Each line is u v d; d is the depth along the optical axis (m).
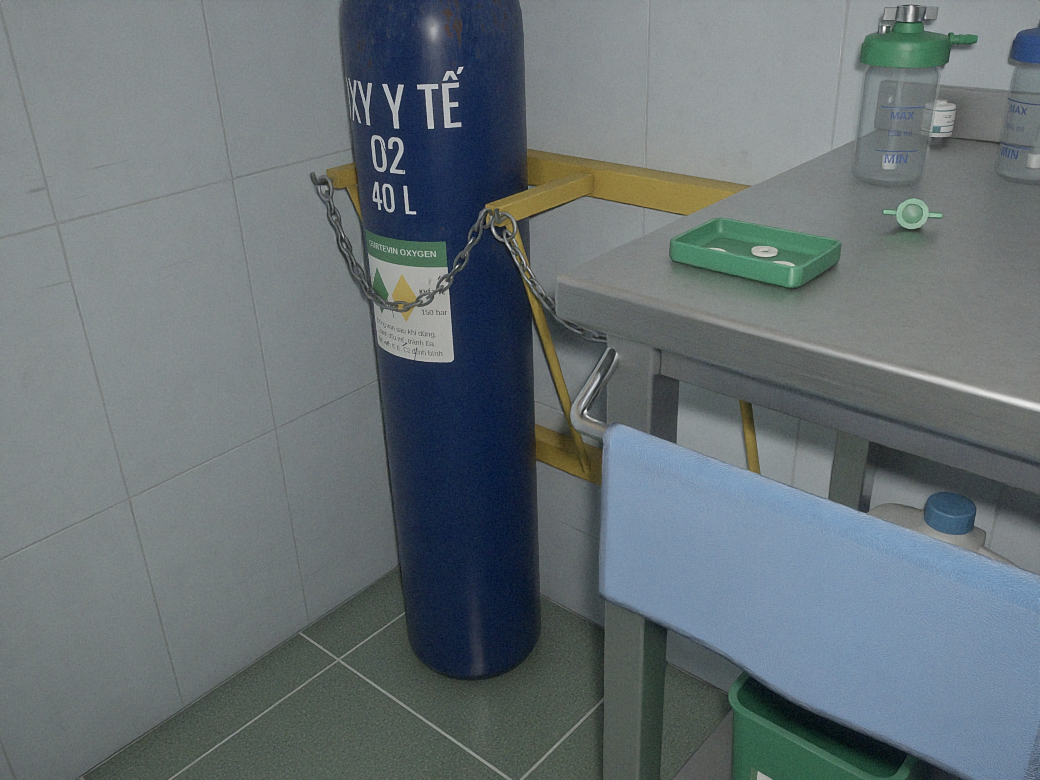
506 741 1.429
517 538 1.442
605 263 0.667
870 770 0.972
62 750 1.362
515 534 1.435
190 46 1.217
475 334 1.257
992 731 0.525
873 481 1.154
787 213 0.758
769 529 0.577
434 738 1.439
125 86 1.168
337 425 1.596
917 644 0.537
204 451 1.406
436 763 1.397
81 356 1.220
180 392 1.347
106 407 1.267
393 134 1.142
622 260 0.672
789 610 0.586
